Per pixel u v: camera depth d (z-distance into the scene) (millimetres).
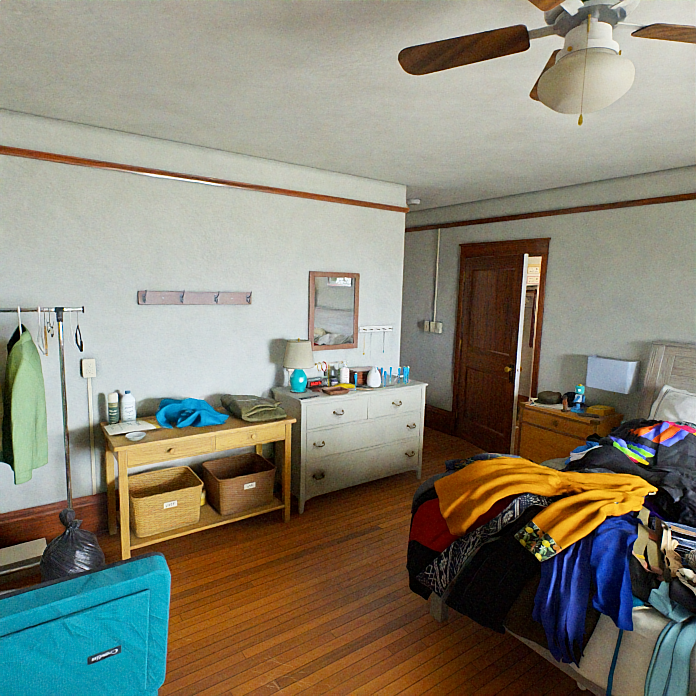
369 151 3248
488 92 2221
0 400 2555
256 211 3521
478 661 2146
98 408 3070
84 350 2983
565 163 3424
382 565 2867
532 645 1960
